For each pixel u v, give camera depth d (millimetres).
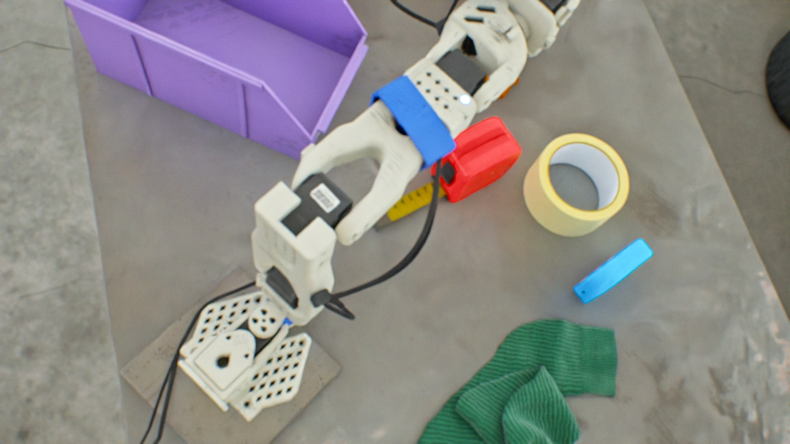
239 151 714
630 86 829
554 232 740
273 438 607
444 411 650
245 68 746
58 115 1579
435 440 640
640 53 850
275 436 608
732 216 788
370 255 698
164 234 670
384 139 455
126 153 693
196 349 556
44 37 1643
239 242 680
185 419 600
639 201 774
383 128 458
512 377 667
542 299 712
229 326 578
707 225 778
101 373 1399
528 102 796
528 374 672
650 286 738
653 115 820
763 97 1948
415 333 677
